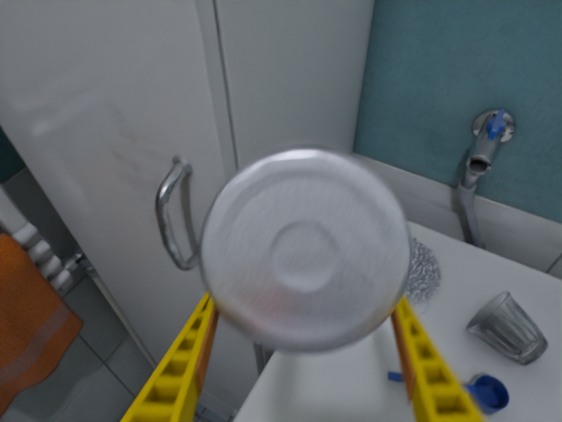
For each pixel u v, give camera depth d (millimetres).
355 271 165
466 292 581
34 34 342
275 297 169
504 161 566
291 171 159
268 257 166
